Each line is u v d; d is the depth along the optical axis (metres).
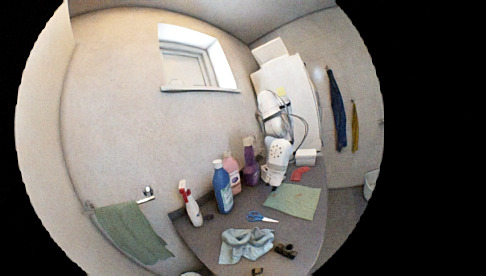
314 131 0.500
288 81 0.615
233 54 0.901
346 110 0.343
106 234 0.171
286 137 0.312
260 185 0.491
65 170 0.148
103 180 0.263
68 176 0.154
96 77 0.281
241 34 1.020
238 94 0.794
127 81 0.369
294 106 0.626
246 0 0.439
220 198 0.365
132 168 0.345
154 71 0.445
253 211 0.319
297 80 0.545
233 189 0.485
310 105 0.502
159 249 0.238
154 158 0.402
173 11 0.560
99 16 0.198
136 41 0.391
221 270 0.093
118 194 0.285
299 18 0.401
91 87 0.269
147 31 0.427
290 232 0.132
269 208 0.299
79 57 0.202
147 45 0.428
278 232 0.163
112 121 0.324
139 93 0.398
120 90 0.350
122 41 0.344
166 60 0.766
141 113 0.397
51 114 0.105
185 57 0.879
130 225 0.214
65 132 0.182
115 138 0.325
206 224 0.326
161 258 0.209
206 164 0.538
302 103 0.559
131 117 0.371
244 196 0.452
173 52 0.789
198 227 0.314
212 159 0.564
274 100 0.331
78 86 0.225
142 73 0.410
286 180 0.418
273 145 0.293
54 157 0.102
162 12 0.496
